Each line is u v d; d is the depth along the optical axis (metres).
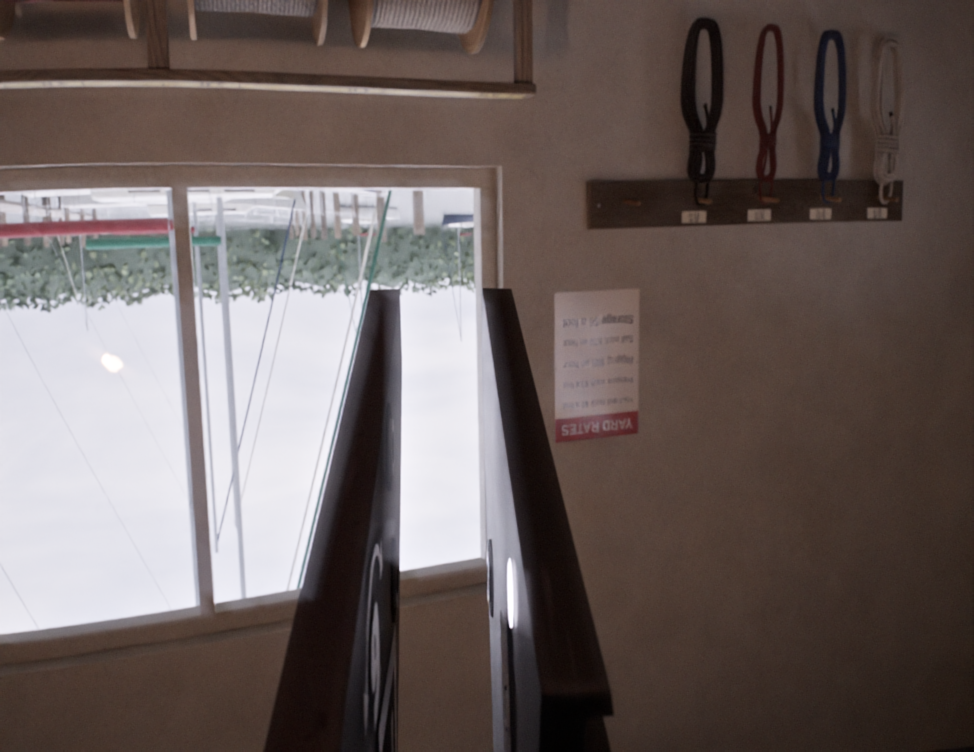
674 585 2.661
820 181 2.627
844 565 2.899
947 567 3.085
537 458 0.074
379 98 2.146
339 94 2.110
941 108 2.800
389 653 0.086
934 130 2.800
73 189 1.982
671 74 2.428
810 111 2.612
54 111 1.892
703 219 2.497
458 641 2.421
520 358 0.094
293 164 2.107
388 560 0.086
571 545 0.062
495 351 0.096
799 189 2.603
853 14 2.624
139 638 2.166
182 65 1.977
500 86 1.768
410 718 2.399
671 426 2.583
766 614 2.806
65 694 2.060
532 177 2.319
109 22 1.909
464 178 2.312
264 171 2.128
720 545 2.704
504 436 0.077
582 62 2.327
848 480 2.856
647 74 2.401
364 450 0.075
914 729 3.141
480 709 2.474
